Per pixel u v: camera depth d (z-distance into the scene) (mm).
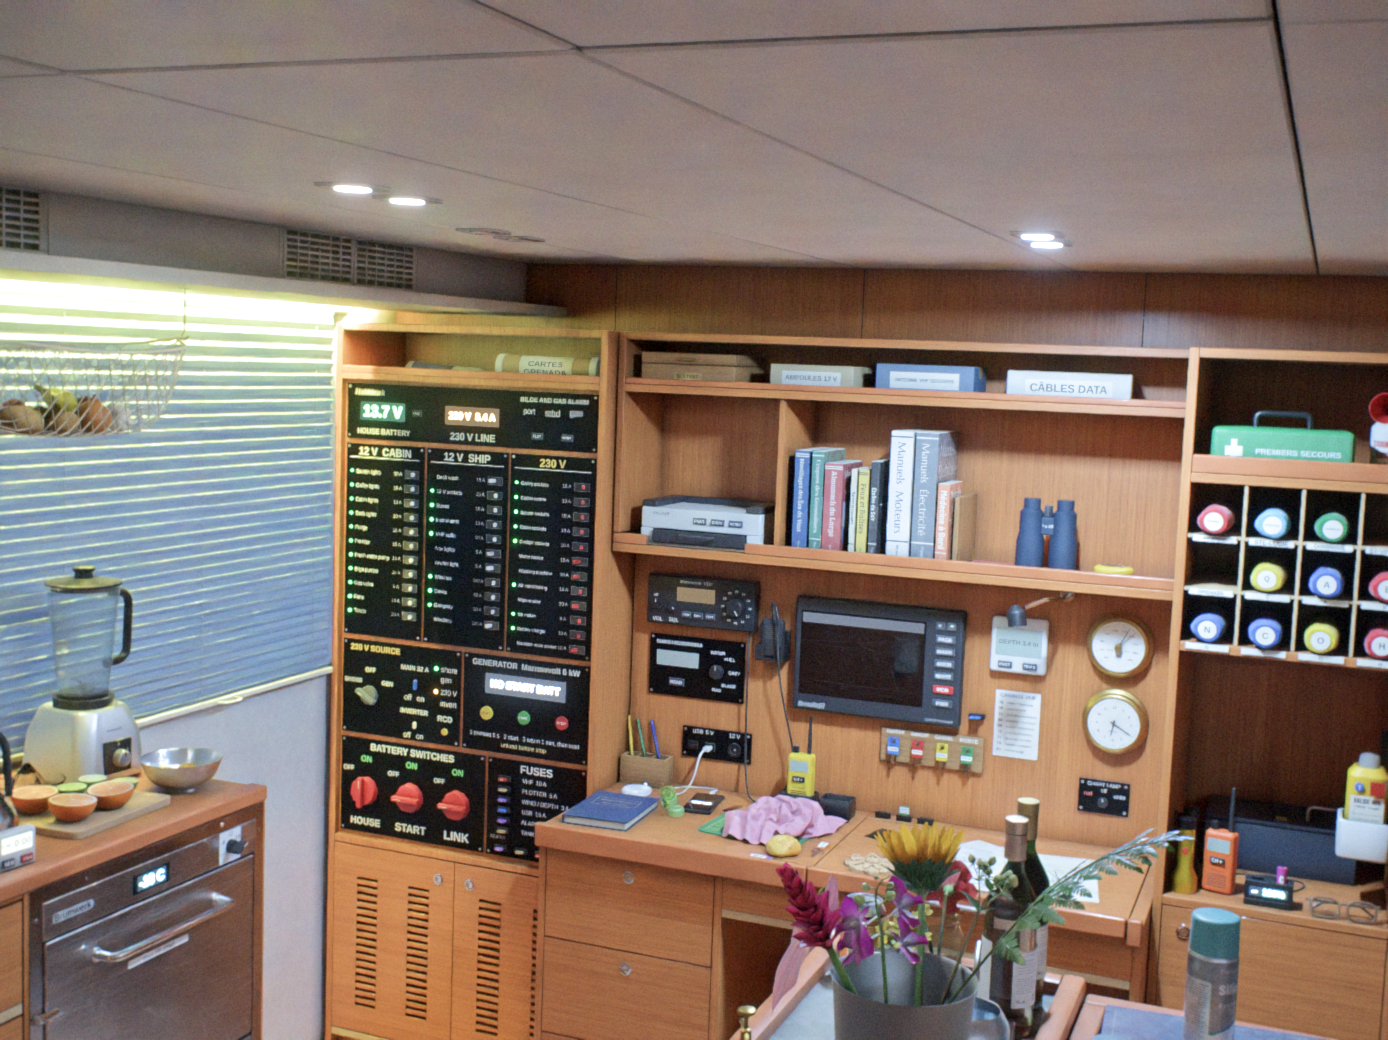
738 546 3617
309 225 3032
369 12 1093
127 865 2638
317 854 4024
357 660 3972
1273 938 3027
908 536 3472
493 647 3820
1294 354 2935
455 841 3902
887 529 3489
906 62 1187
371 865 3985
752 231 2775
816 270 3739
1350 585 3160
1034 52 1132
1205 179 1812
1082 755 3473
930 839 1884
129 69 1365
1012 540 3601
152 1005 2718
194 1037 2828
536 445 3735
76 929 2540
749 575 3739
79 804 2659
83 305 3113
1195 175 1780
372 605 3943
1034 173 1818
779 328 3784
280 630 3782
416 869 3935
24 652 3039
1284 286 3351
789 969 1792
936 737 3585
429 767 3915
